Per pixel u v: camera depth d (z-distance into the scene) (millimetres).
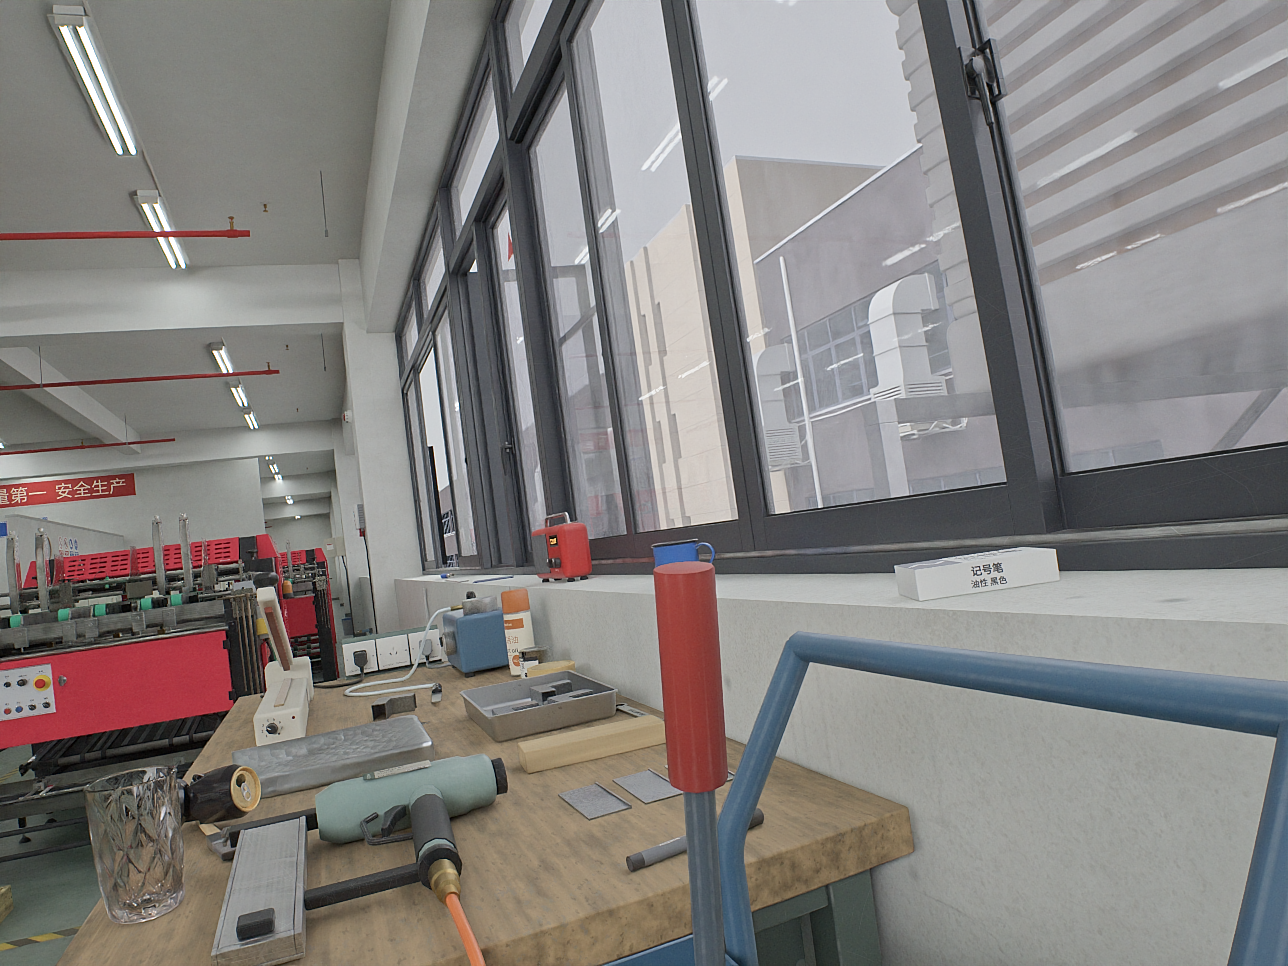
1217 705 292
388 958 591
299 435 13020
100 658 3204
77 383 7383
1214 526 715
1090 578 770
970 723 698
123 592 3454
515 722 1248
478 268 3389
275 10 3478
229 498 13817
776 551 1437
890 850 741
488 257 3381
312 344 8785
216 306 6199
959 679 420
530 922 624
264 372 8042
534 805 916
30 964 2374
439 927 634
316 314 6483
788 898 696
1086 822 592
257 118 4305
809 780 872
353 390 6412
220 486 13784
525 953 605
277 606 1518
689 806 366
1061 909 619
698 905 369
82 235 4427
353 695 1884
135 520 13215
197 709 3319
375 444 6429
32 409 9665
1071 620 590
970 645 690
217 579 3819
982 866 698
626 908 640
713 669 356
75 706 3148
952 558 855
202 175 4812
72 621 3214
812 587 1087
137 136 4193
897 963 824
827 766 915
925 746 756
